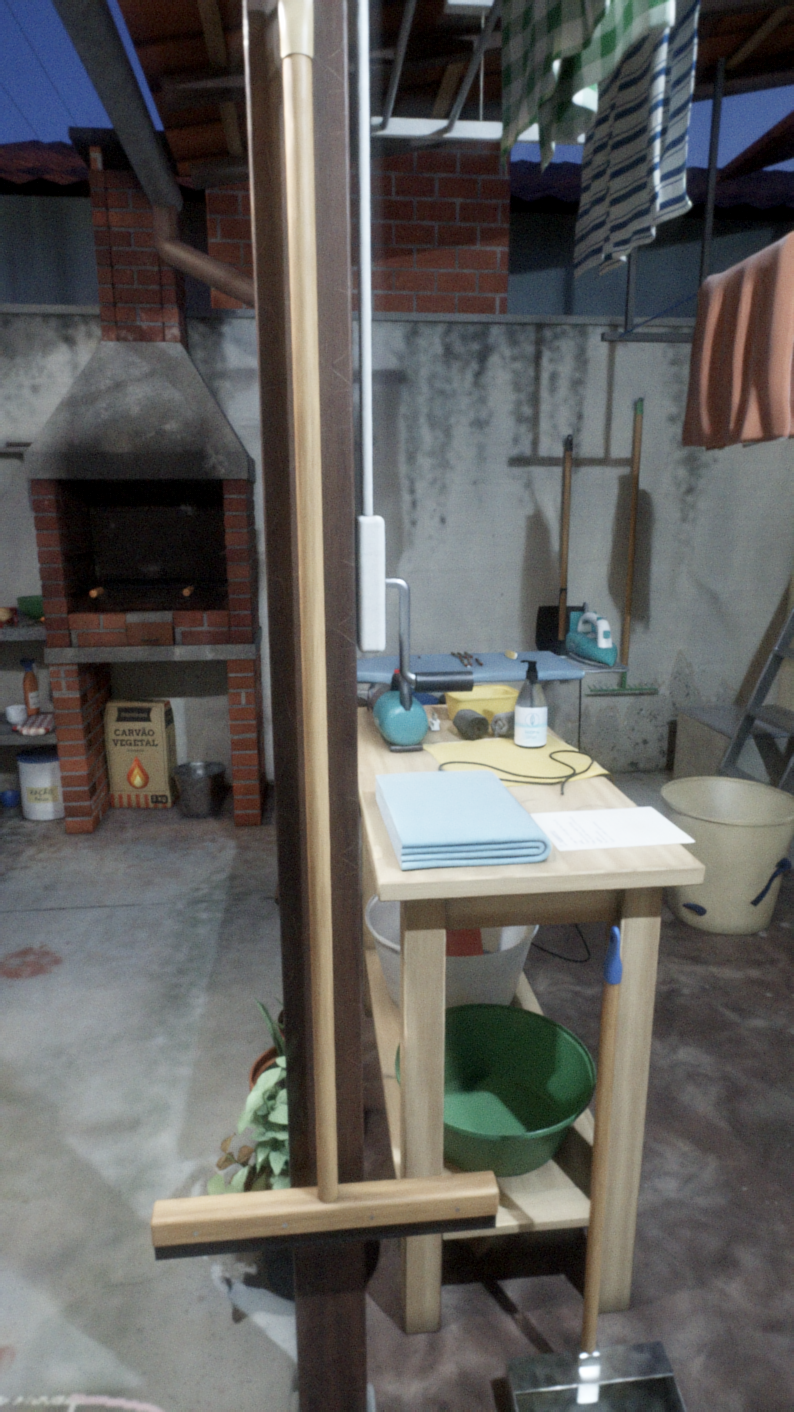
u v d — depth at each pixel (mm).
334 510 807
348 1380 1062
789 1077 1925
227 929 2615
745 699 4146
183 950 2491
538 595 3908
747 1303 1379
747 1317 1356
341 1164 984
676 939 2543
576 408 3726
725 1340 1318
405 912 1155
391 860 1163
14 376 3451
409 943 1165
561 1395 1236
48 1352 1304
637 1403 1225
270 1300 1388
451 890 1109
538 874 1119
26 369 3450
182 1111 1825
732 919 2547
